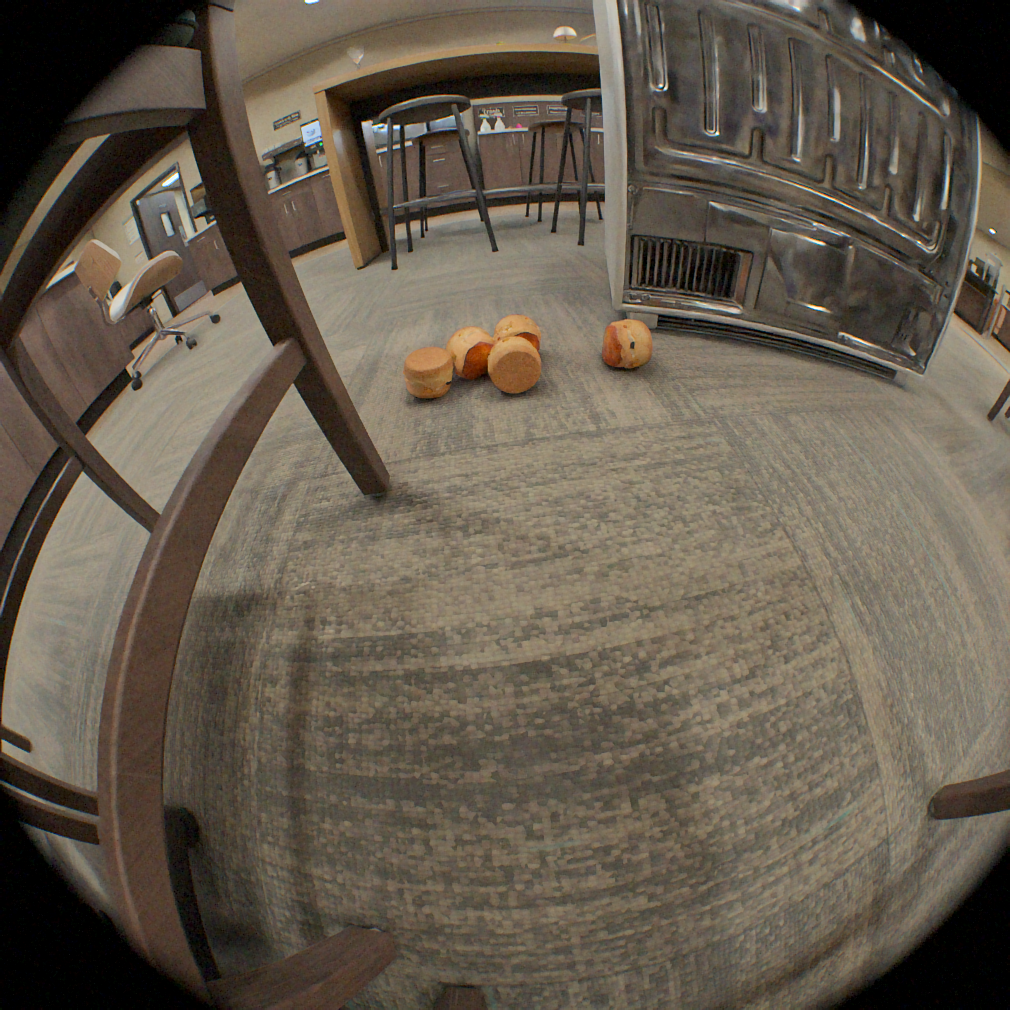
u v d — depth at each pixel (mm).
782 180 288
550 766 194
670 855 141
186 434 529
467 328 451
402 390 491
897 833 80
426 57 547
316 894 118
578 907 124
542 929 113
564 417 416
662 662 232
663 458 362
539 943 105
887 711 160
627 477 349
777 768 164
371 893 128
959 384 511
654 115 277
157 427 597
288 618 273
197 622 267
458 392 471
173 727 190
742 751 180
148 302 872
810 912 69
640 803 170
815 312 422
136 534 360
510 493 347
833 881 81
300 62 1142
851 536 274
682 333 559
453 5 940
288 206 2246
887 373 475
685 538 298
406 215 1170
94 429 836
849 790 131
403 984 69
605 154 598
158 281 833
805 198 294
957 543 233
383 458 397
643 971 76
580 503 332
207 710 209
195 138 63
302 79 1359
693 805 162
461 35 1376
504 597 278
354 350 619
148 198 1677
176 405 654
